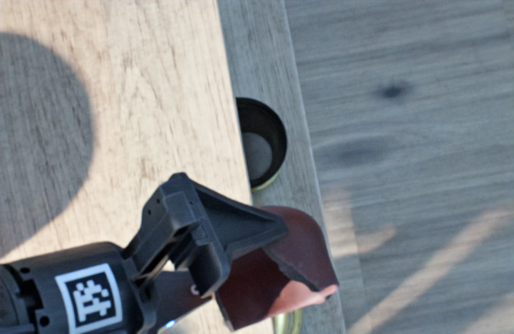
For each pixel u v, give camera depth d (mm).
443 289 1454
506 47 1488
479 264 1455
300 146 1036
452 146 1476
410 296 1456
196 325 724
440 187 1471
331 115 1492
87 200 738
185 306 609
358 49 1500
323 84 1497
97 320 509
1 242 739
